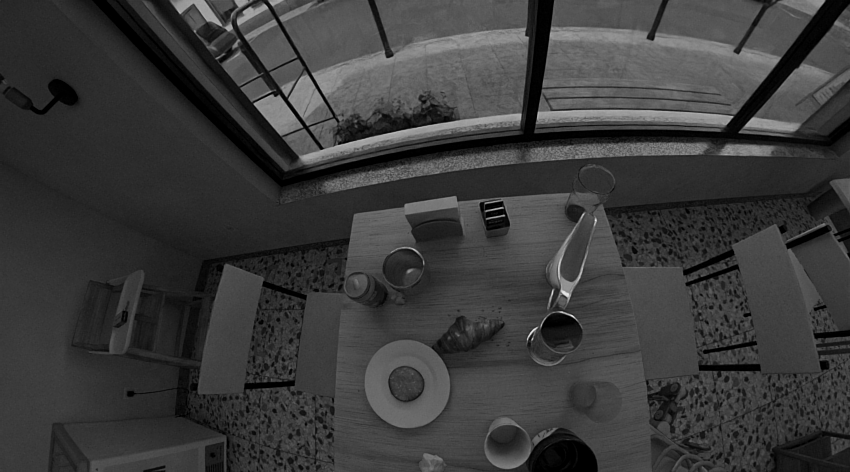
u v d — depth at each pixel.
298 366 0.807
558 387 0.423
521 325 0.488
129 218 0.975
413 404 0.453
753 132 0.704
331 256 1.524
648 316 0.663
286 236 1.379
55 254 0.605
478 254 0.570
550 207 0.585
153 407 1.007
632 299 0.697
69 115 0.361
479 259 0.564
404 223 0.641
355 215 0.683
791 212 0.985
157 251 1.266
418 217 0.523
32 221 0.489
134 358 0.900
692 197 1.103
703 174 0.902
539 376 0.440
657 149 0.809
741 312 0.891
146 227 1.096
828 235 0.295
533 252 0.547
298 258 1.570
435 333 0.514
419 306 0.544
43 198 0.539
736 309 0.906
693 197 1.102
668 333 0.624
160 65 0.437
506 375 0.453
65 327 0.615
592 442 0.363
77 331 0.608
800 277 0.526
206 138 0.667
